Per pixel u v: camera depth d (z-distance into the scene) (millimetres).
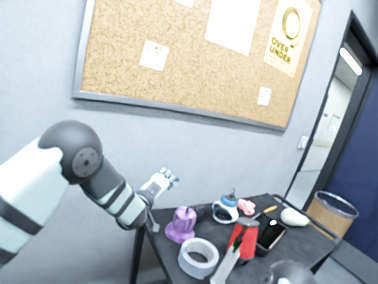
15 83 412
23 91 428
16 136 457
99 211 675
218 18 583
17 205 162
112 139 601
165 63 571
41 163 181
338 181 1709
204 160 812
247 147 909
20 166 178
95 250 734
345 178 1650
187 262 458
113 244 766
